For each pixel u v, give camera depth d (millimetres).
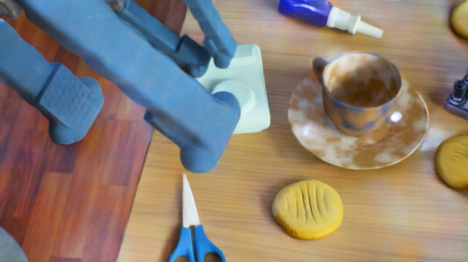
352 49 982
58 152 1859
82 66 2035
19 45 428
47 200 1773
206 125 372
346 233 814
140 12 869
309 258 797
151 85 352
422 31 998
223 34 858
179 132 376
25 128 1909
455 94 899
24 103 1960
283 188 841
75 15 329
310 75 931
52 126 458
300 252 802
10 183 1806
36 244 1701
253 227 823
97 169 1823
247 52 924
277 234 817
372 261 793
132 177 1806
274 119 915
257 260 798
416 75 951
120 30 342
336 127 890
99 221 1733
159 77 355
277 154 882
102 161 1838
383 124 859
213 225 826
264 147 889
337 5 1034
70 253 1684
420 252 797
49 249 1692
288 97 935
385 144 873
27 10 322
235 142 895
